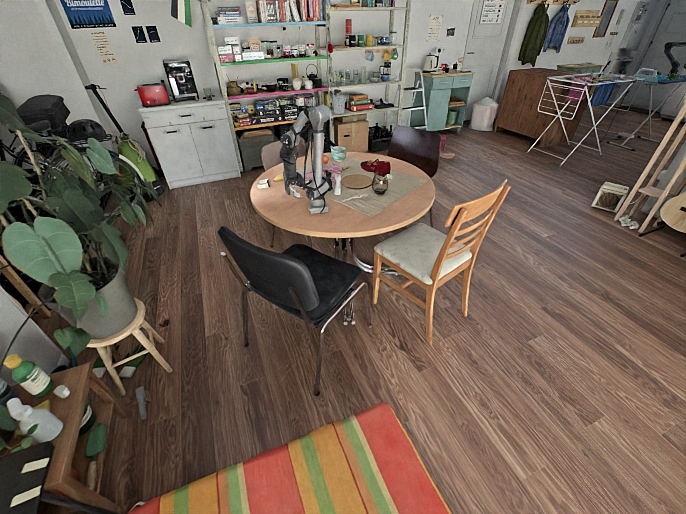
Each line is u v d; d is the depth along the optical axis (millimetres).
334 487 874
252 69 3774
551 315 1937
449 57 4640
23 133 1189
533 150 4288
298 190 1749
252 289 1556
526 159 4025
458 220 1276
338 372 1658
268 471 906
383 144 4324
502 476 1263
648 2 5452
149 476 1286
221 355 1755
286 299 1329
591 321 1892
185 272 2341
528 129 4480
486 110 4844
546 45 5041
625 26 5563
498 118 4889
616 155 4100
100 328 1329
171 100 3217
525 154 4169
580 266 2306
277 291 1309
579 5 4965
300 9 3200
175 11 2755
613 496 1195
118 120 3548
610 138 4667
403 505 836
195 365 1706
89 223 1116
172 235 2751
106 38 3122
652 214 2535
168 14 3203
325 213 1538
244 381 1626
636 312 1939
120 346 1814
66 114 2897
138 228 2857
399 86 4221
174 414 1493
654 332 1813
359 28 3963
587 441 1357
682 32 5360
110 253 1035
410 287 2165
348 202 1621
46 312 1974
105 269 1332
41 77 2896
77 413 1104
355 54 4122
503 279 2210
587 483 1233
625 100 6394
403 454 936
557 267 2302
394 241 1793
